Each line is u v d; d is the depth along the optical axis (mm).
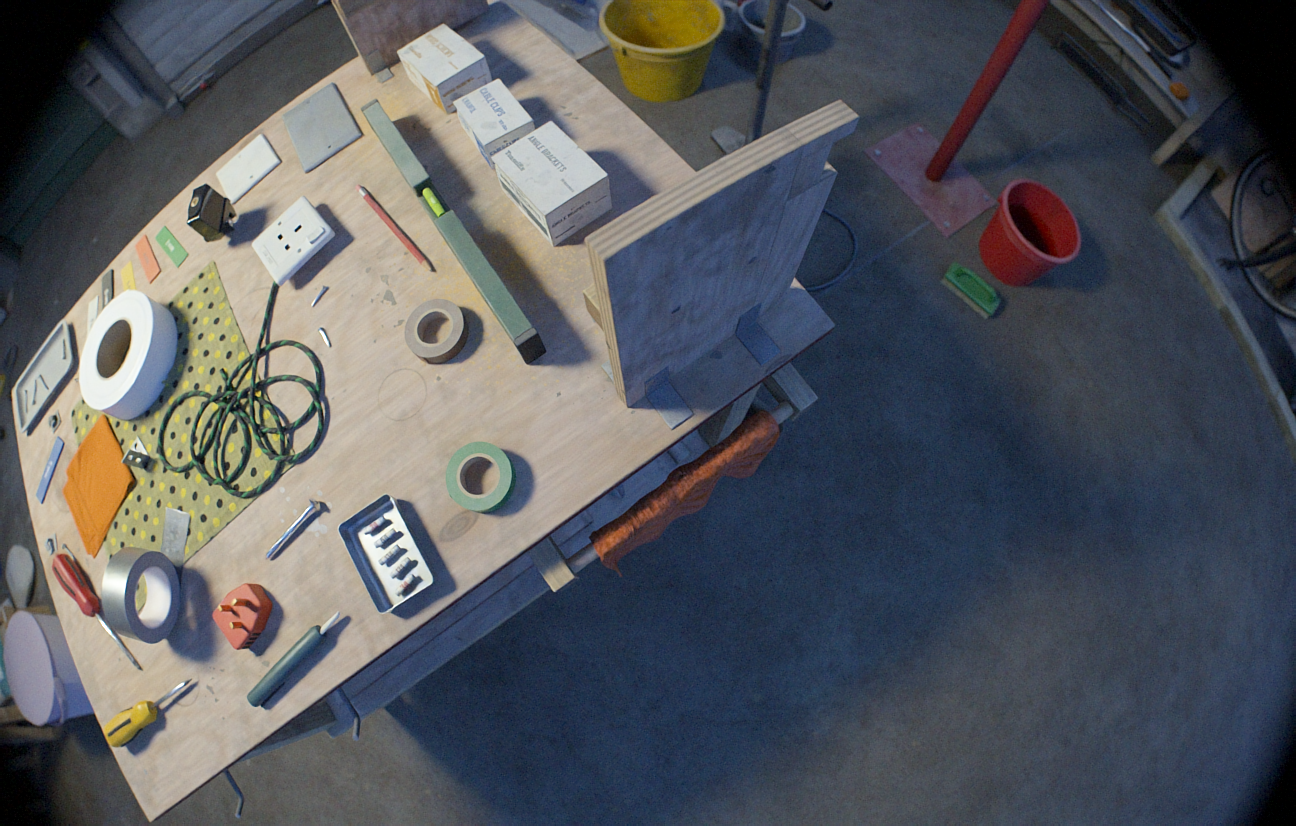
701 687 1299
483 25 688
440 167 640
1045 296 1451
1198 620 1271
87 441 581
